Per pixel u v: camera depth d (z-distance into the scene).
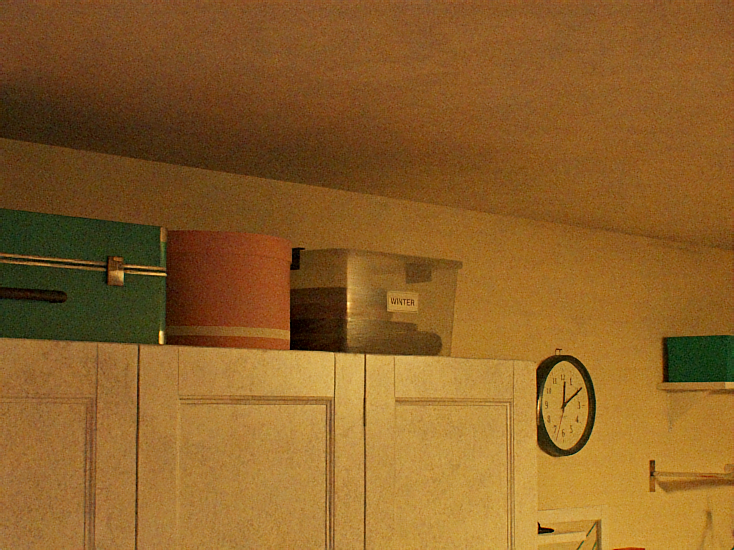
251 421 2.476
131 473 2.282
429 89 2.369
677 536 4.397
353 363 2.650
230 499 2.433
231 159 3.029
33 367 2.166
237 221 3.210
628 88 2.360
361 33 2.019
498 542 2.928
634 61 2.178
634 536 4.235
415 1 1.861
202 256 2.584
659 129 2.702
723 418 4.626
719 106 2.498
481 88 2.361
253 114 2.570
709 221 4.006
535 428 3.023
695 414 4.509
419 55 2.143
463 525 2.854
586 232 4.151
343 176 3.247
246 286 2.614
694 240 4.450
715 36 2.032
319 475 2.583
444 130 2.714
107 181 2.966
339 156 2.992
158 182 3.059
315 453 2.579
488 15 1.926
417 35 2.029
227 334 2.587
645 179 3.283
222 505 2.420
